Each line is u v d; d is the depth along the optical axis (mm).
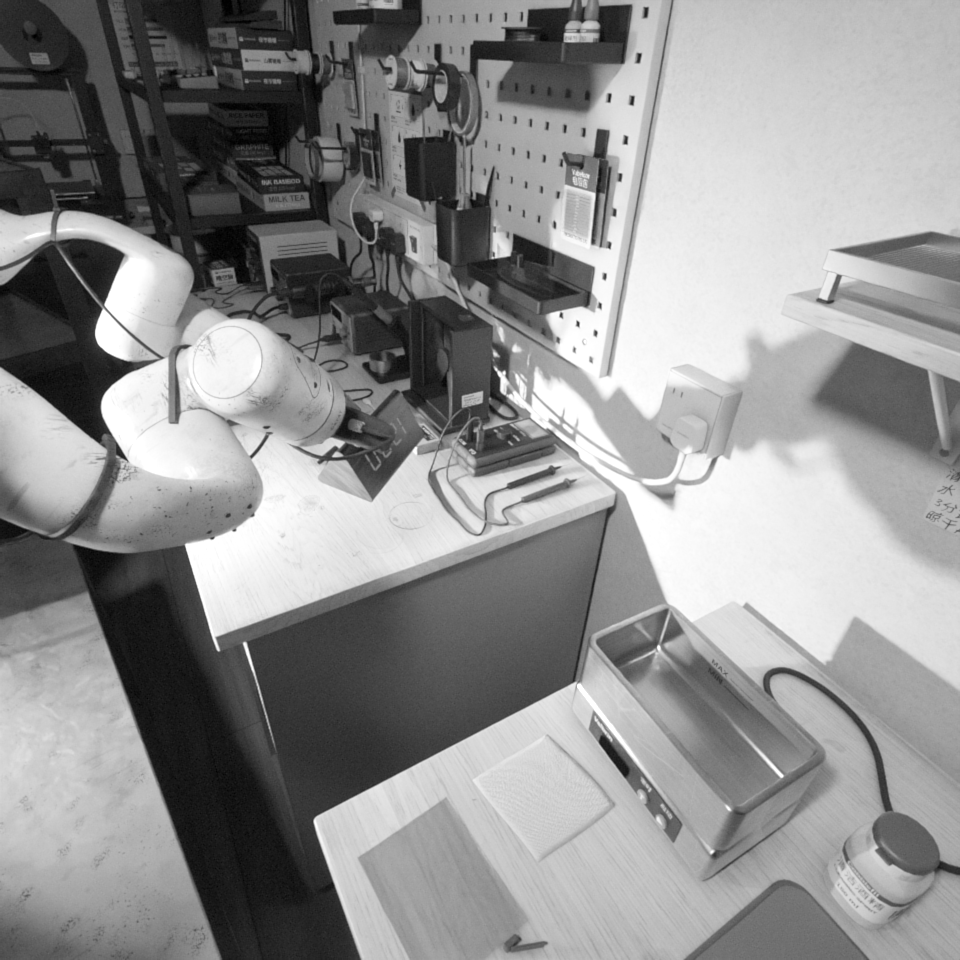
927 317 420
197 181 1715
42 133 2343
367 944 462
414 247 1197
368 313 1253
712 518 789
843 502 627
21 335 1538
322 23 1380
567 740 606
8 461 324
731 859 505
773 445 681
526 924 476
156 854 651
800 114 561
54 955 576
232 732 1394
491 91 914
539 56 682
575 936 471
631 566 964
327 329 1409
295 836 1216
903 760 602
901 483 572
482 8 880
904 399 550
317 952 1062
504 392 1161
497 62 884
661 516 872
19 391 329
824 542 658
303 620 725
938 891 507
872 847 461
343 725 893
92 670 836
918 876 442
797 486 668
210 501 411
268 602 714
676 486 830
